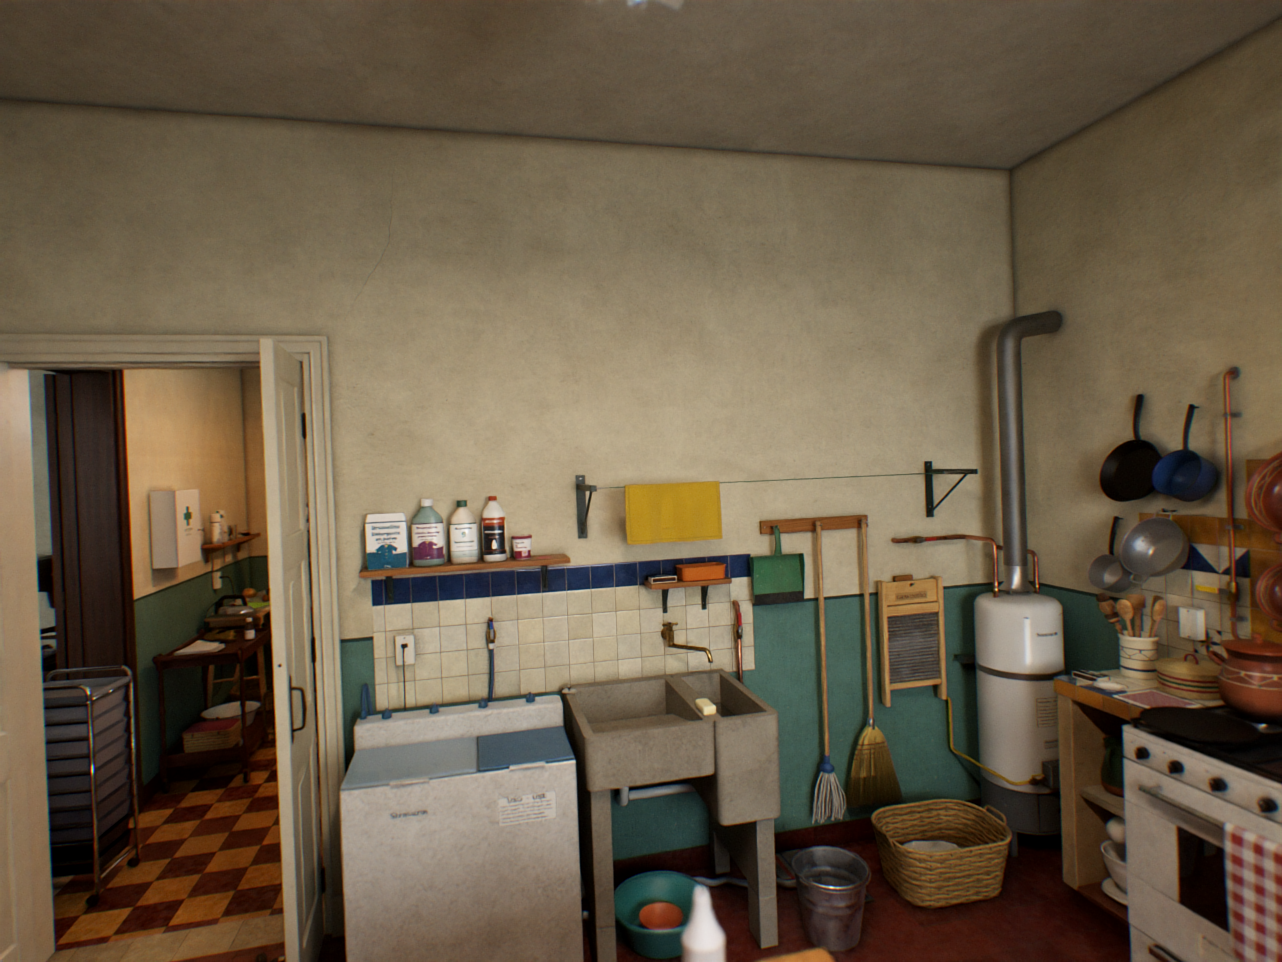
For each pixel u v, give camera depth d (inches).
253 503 238.53
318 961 104.05
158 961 105.40
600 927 97.49
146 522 164.13
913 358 134.20
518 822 93.89
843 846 129.56
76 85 97.35
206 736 165.83
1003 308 138.83
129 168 103.95
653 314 122.39
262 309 108.09
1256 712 87.88
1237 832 75.59
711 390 124.84
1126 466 115.63
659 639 122.57
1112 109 115.60
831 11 87.54
